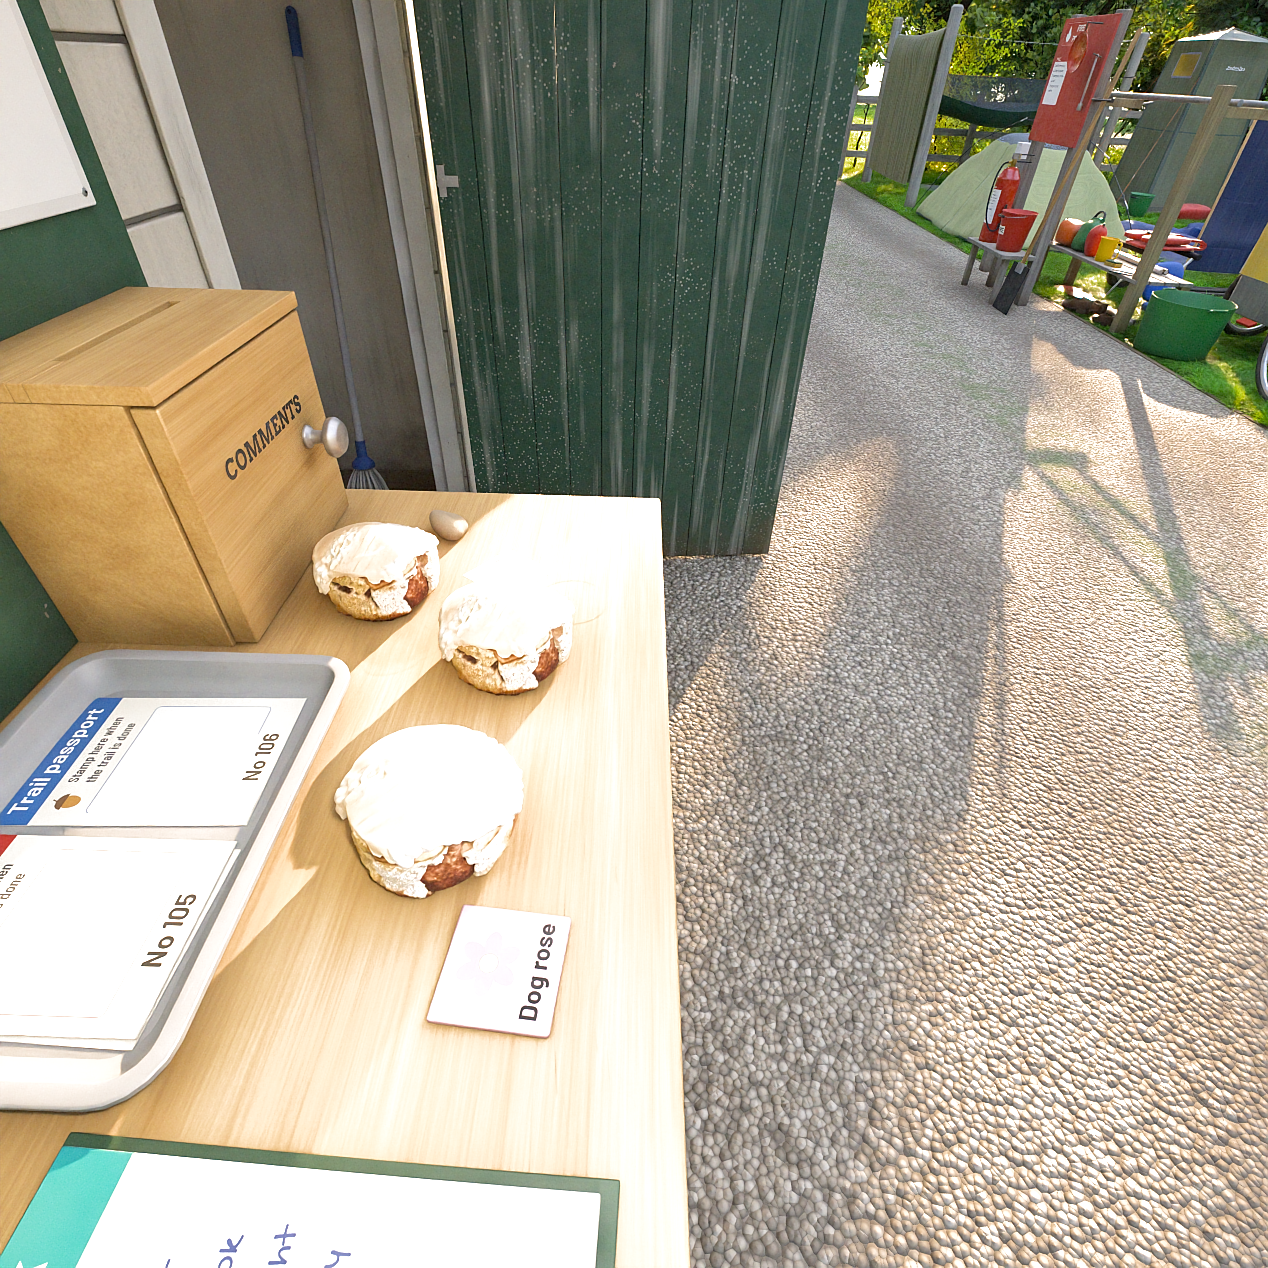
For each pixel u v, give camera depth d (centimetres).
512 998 33.0
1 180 43.7
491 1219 25.9
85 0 57.9
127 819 39.8
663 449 196.6
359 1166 27.8
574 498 71.8
